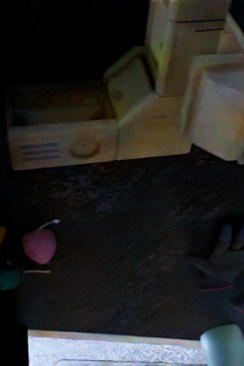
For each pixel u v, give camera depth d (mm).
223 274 771
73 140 368
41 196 530
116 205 577
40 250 565
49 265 656
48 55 386
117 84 397
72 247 632
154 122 374
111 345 2559
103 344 2526
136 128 375
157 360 2944
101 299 782
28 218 558
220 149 303
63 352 2473
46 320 799
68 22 367
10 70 390
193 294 851
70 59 394
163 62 330
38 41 374
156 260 716
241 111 273
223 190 603
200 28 311
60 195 537
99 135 370
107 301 794
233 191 610
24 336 690
